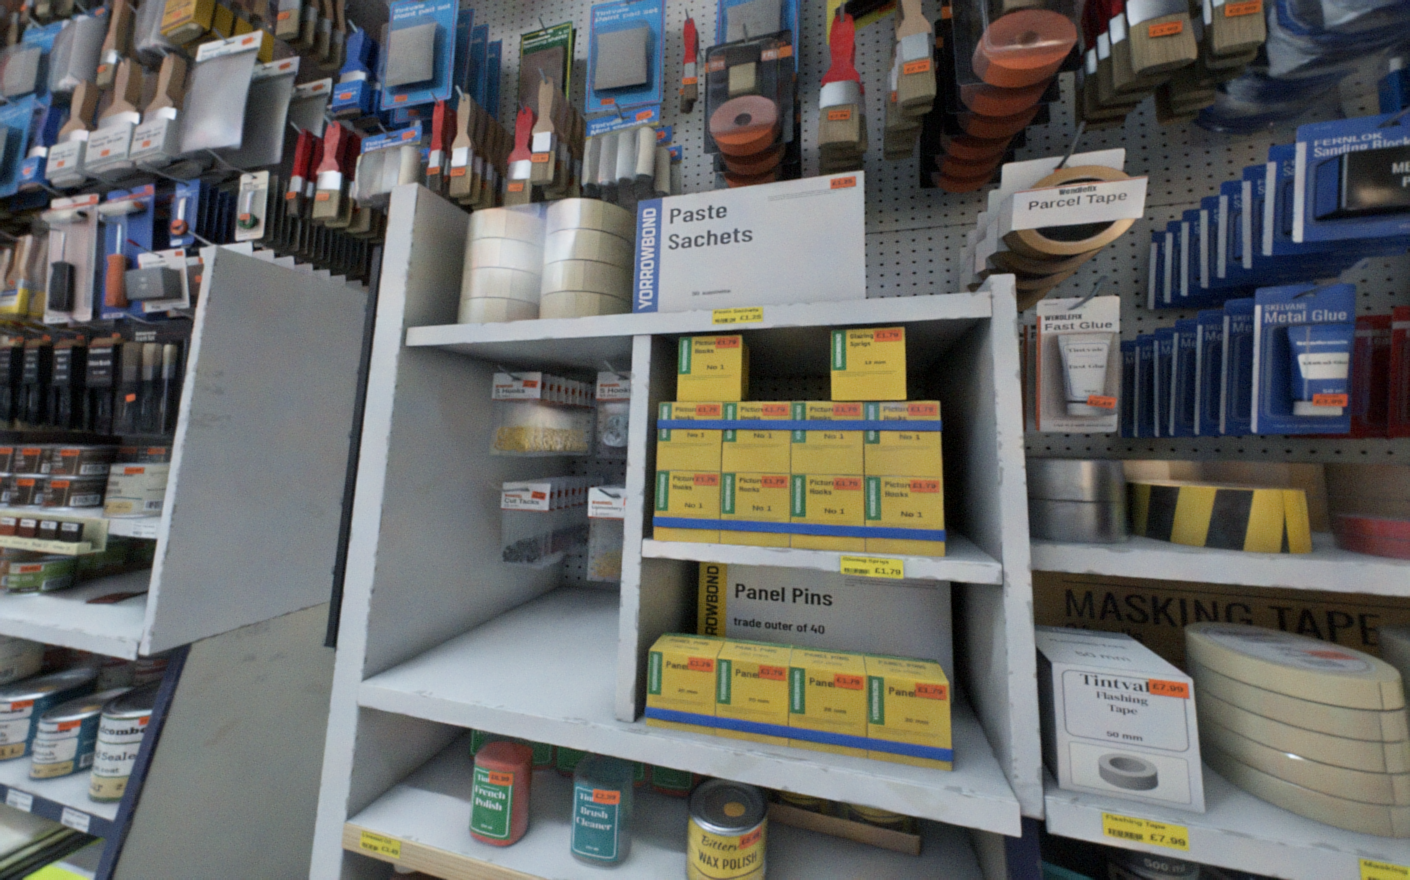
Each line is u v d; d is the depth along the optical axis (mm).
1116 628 542
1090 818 342
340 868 485
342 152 835
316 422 876
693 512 449
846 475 426
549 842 468
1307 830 325
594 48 899
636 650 446
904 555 405
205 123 838
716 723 420
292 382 839
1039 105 555
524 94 925
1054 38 477
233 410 758
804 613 523
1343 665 355
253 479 783
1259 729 357
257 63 977
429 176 817
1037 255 495
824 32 871
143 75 1089
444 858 454
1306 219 440
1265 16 512
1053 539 444
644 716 450
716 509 445
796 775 386
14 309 965
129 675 983
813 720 405
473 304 566
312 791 865
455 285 634
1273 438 630
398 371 552
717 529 442
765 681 417
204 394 724
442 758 590
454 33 871
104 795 696
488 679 516
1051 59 475
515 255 576
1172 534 439
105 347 876
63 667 1057
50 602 821
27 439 1333
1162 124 565
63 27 1081
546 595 803
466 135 752
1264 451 630
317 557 876
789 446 439
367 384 563
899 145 611
